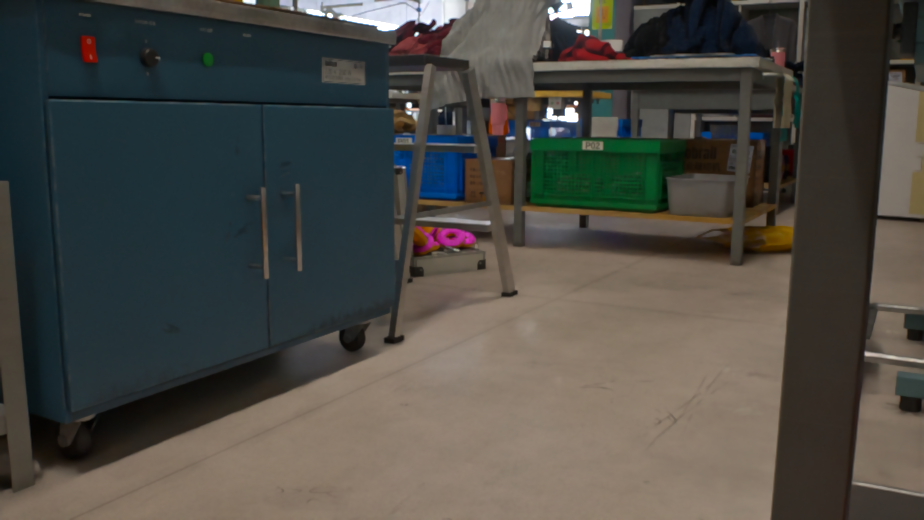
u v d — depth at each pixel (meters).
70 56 1.202
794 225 0.449
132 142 1.294
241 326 1.543
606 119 5.532
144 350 1.350
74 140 1.204
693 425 1.522
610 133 5.529
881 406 1.626
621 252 3.573
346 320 1.828
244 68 1.511
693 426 1.517
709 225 4.560
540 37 3.665
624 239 3.977
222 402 1.627
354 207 1.818
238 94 1.504
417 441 1.438
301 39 1.640
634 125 5.499
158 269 1.361
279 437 1.450
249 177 1.527
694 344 2.086
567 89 4.340
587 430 1.496
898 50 7.380
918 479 1.286
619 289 2.774
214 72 1.449
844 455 0.453
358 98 1.820
